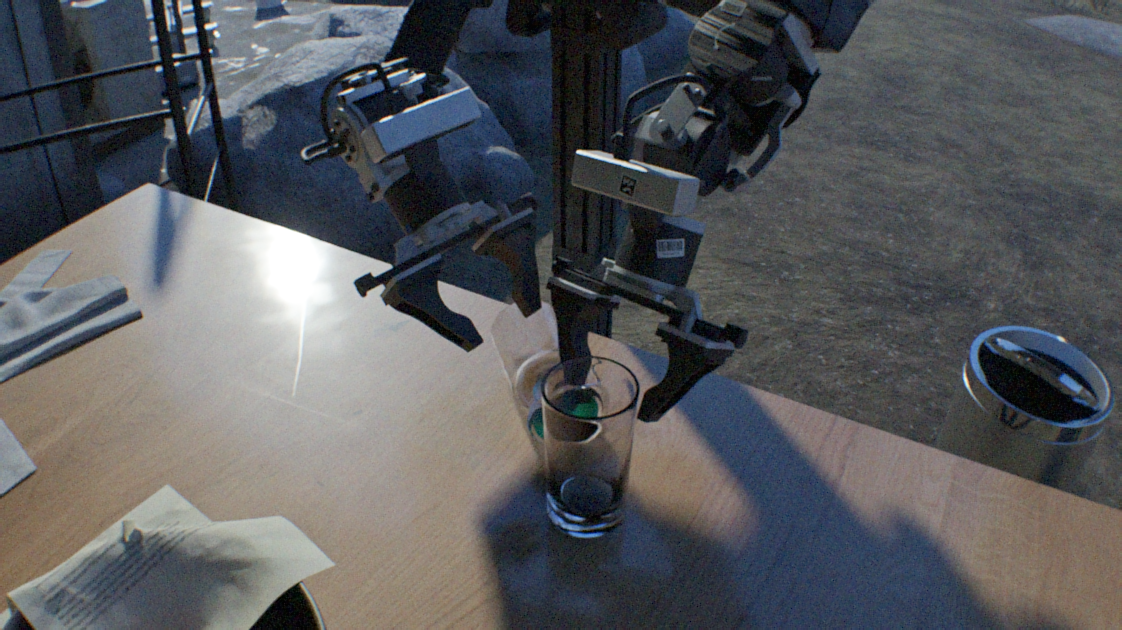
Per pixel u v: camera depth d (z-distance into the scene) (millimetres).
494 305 922
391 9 2963
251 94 2694
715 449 725
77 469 691
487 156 2745
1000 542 616
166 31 1430
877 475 691
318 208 2501
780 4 546
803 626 563
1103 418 1262
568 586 601
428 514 662
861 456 712
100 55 3150
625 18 779
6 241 2523
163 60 1457
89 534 626
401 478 697
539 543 637
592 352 848
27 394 782
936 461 702
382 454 722
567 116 904
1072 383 1249
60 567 490
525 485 691
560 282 619
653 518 658
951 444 1475
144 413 762
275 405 777
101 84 3243
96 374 814
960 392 1452
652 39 4181
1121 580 566
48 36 2415
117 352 848
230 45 4944
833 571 605
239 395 789
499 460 716
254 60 4581
